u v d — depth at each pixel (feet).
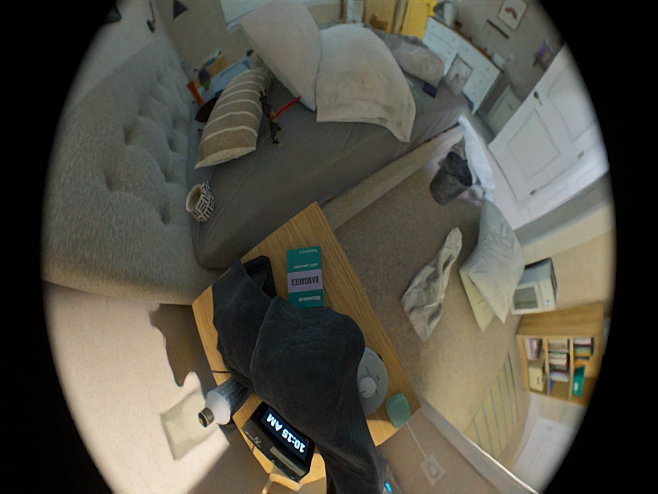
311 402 0.385
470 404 1.954
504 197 3.274
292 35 1.058
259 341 0.511
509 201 3.248
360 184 2.228
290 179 1.521
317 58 1.538
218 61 2.483
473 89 3.638
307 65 1.362
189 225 1.486
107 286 0.315
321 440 0.366
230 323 0.580
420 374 2.292
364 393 0.677
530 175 2.308
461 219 3.027
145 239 0.722
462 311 2.525
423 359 2.360
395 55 2.061
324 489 0.847
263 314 0.663
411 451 1.293
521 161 2.512
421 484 0.770
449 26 2.690
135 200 0.661
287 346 0.506
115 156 0.405
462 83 1.844
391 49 2.153
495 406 1.756
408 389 0.839
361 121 1.685
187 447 0.493
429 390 2.189
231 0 2.025
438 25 3.030
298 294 0.926
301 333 0.587
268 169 1.524
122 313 0.479
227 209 1.424
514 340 2.154
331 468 0.441
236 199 1.448
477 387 2.039
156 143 1.006
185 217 1.440
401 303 2.536
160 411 0.468
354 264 2.815
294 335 0.571
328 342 0.498
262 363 0.452
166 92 1.230
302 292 0.928
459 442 0.867
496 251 1.904
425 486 0.715
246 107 1.356
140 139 0.737
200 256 1.365
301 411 0.376
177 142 1.569
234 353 0.532
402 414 0.729
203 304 0.987
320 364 0.432
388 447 1.610
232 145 1.320
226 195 1.470
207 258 1.422
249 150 1.407
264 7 0.764
